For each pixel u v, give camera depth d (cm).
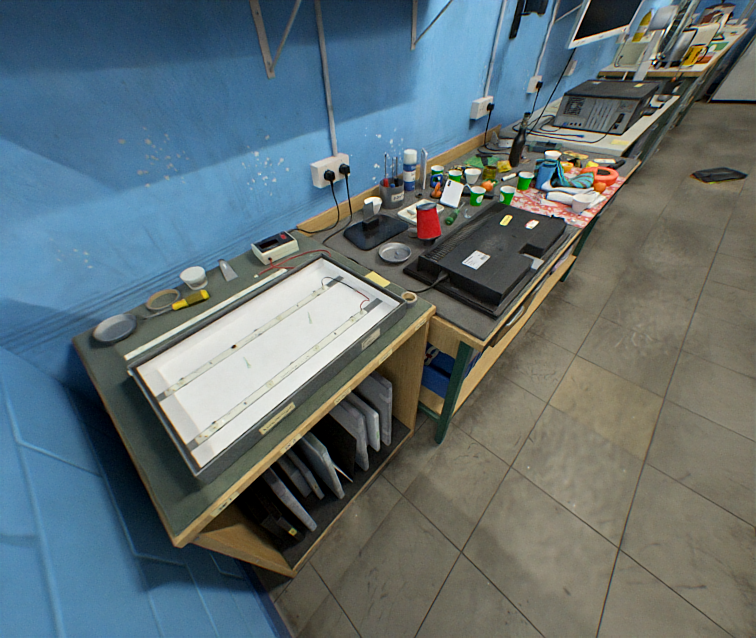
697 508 121.9
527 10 148.8
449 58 134.0
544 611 103.2
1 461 47.1
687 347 173.6
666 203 285.1
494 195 138.0
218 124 81.8
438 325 89.4
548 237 101.1
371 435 122.9
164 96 71.7
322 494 117.8
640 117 191.8
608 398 153.8
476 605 104.3
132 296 86.3
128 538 59.9
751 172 316.4
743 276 212.2
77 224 71.2
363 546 116.0
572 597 105.3
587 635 99.8
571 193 128.2
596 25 131.0
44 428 61.9
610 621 101.8
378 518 122.0
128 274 83.0
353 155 120.2
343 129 111.1
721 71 491.6
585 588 106.7
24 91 58.7
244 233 102.1
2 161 60.4
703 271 217.5
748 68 447.4
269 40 81.6
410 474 132.9
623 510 121.4
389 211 130.9
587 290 208.9
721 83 467.4
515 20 154.7
